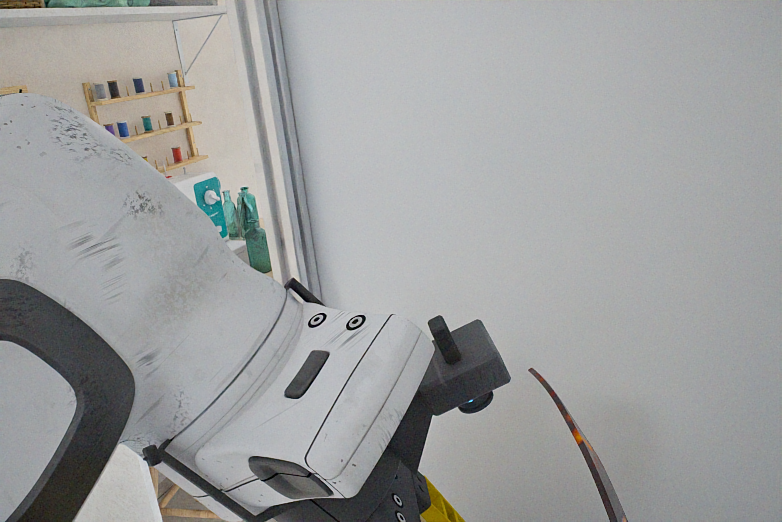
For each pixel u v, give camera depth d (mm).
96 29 2006
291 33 554
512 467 608
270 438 225
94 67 2004
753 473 519
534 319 551
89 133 239
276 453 219
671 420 532
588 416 560
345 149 569
